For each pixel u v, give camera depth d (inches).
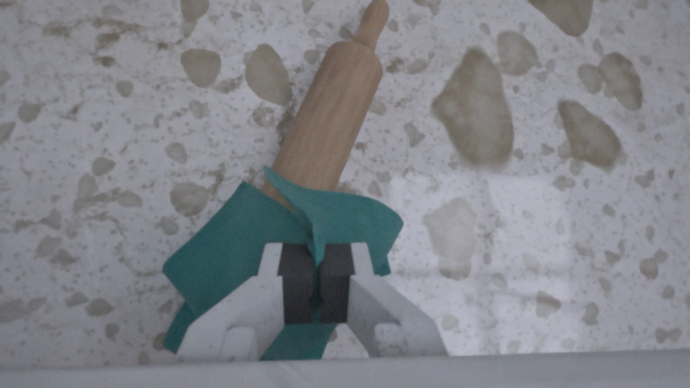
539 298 9.57
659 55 12.21
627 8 12.32
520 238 9.79
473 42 10.70
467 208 9.63
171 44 8.80
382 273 8.67
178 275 7.43
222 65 8.96
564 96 11.03
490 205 9.79
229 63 9.01
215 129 8.63
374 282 3.27
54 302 7.30
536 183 10.23
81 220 7.68
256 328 3.08
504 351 9.09
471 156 9.95
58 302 7.31
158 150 8.27
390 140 9.53
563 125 10.81
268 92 9.08
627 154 11.11
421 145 9.70
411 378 2.01
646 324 10.10
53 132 7.88
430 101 10.01
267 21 9.44
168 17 8.91
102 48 8.44
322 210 4.97
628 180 10.93
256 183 8.59
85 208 7.73
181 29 8.92
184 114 8.54
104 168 7.96
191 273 7.35
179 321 7.44
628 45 12.00
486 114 10.32
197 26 9.02
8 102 7.81
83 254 7.56
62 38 8.29
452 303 9.04
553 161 10.49
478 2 11.02
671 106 11.88
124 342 7.42
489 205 9.78
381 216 5.99
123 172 8.03
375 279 3.32
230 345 2.49
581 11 11.85
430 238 9.25
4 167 7.56
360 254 3.70
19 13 8.20
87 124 8.06
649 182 11.09
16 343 7.04
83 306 7.39
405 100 9.85
